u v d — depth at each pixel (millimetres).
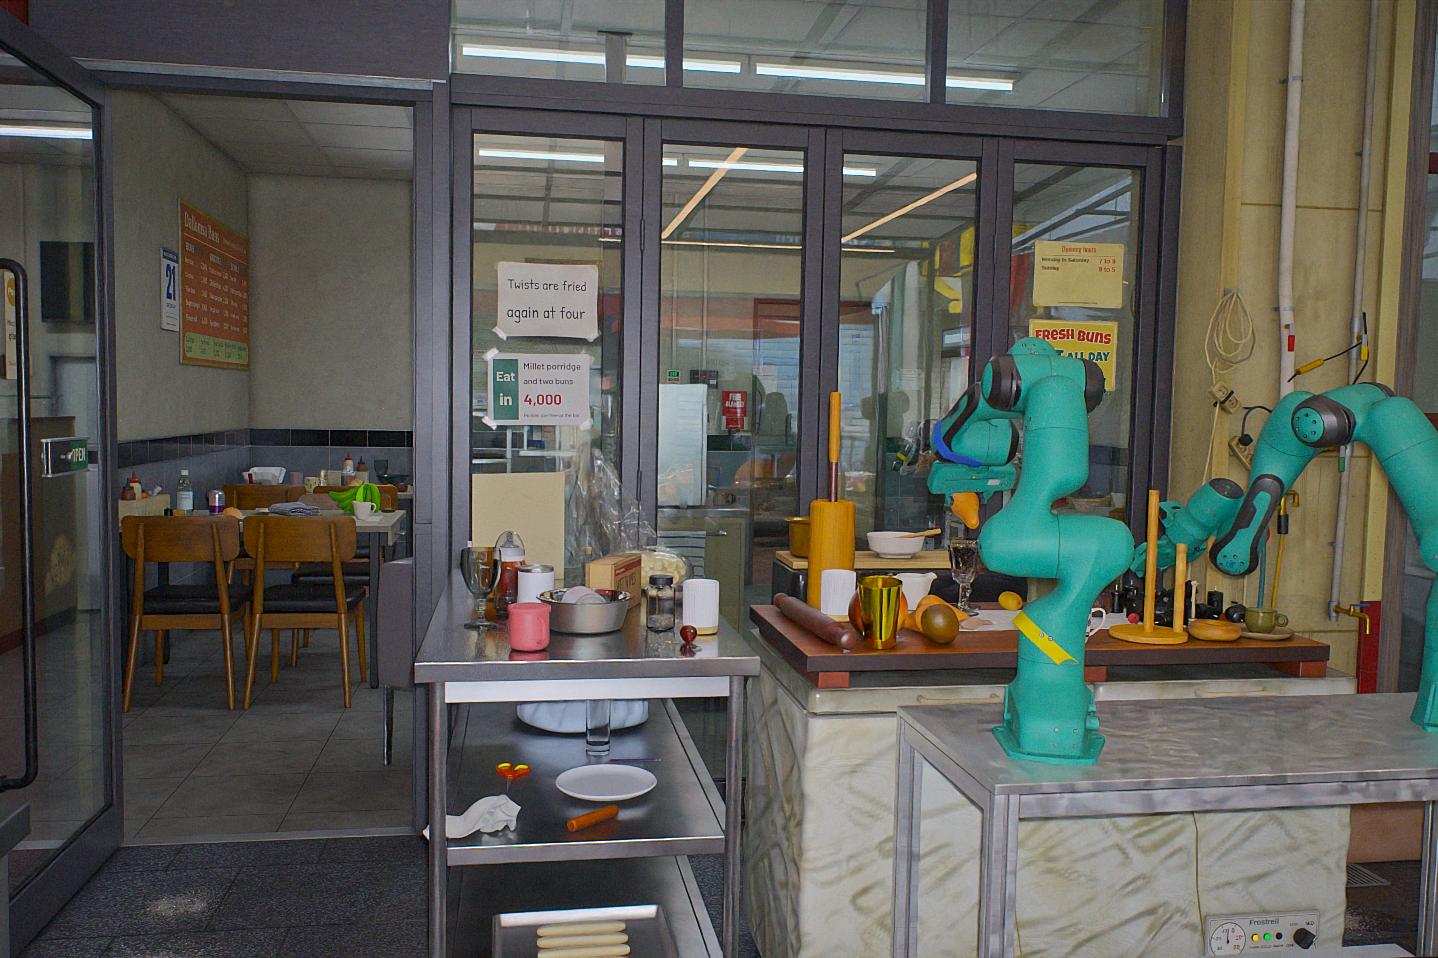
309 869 3232
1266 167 3539
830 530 2661
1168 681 2378
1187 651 2367
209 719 4700
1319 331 3606
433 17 3177
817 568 2679
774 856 2538
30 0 3013
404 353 7921
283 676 5440
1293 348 3510
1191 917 2412
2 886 1526
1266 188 3544
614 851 2260
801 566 2966
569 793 2461
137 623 4814
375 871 3227
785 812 2426
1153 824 2383
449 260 3287
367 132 6433
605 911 2630
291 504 5315
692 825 2346
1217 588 3598
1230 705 2269
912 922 2216
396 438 7944
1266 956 2275
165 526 4791
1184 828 2396
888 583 2334
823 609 2586
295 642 5633
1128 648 2348
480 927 2587
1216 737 2044
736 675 2247
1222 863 2417
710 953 2485
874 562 2994
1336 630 3686
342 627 4935
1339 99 3562
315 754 4268
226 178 7133
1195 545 2649
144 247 5585
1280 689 2410
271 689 5196
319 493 6538
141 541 4763
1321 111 3555
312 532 4886
